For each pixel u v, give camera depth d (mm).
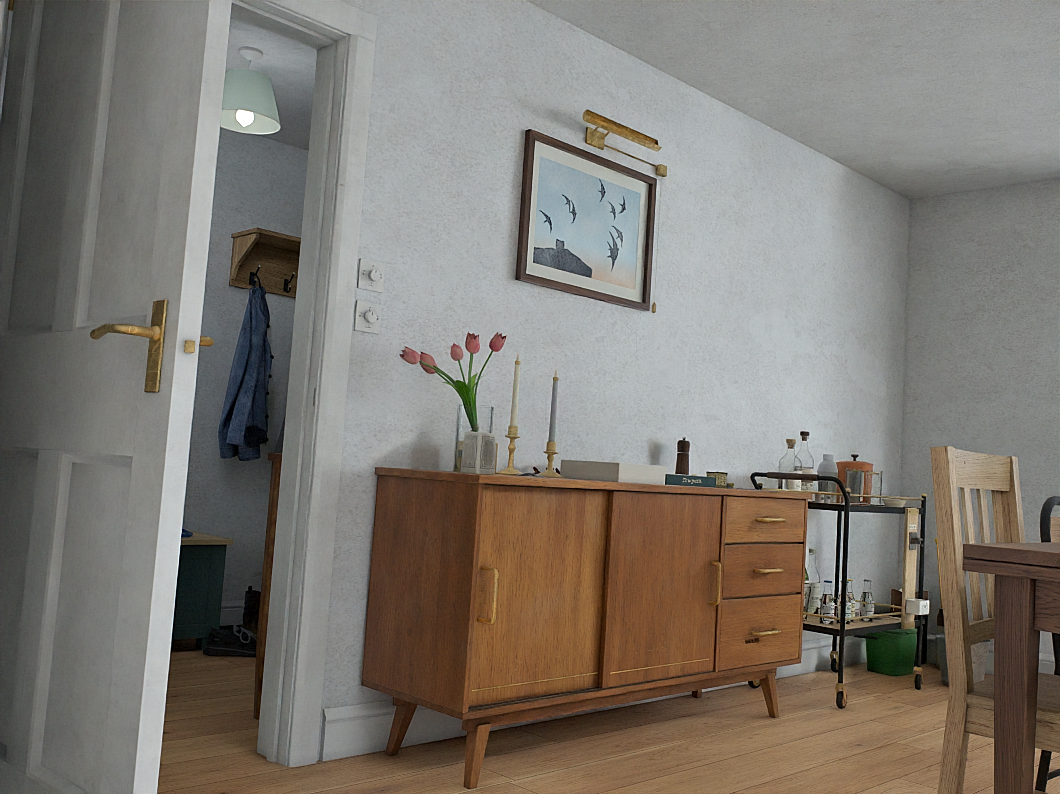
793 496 3567
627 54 3676
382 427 2883
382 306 2890
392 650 2720
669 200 3839
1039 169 4664
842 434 4743
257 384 4527
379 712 2840
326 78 2846
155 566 1549
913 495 5099
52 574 1792
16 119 2119
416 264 2979
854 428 4825
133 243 1744
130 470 1664
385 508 2810
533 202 3314
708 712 3577
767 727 3413
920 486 5078
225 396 4518
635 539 2982
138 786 1526
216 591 4119
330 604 2753
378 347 2878
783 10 3266
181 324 1585
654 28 3458
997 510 2200
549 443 3084
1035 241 4806
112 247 1795
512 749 2945
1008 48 3435
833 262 4708
